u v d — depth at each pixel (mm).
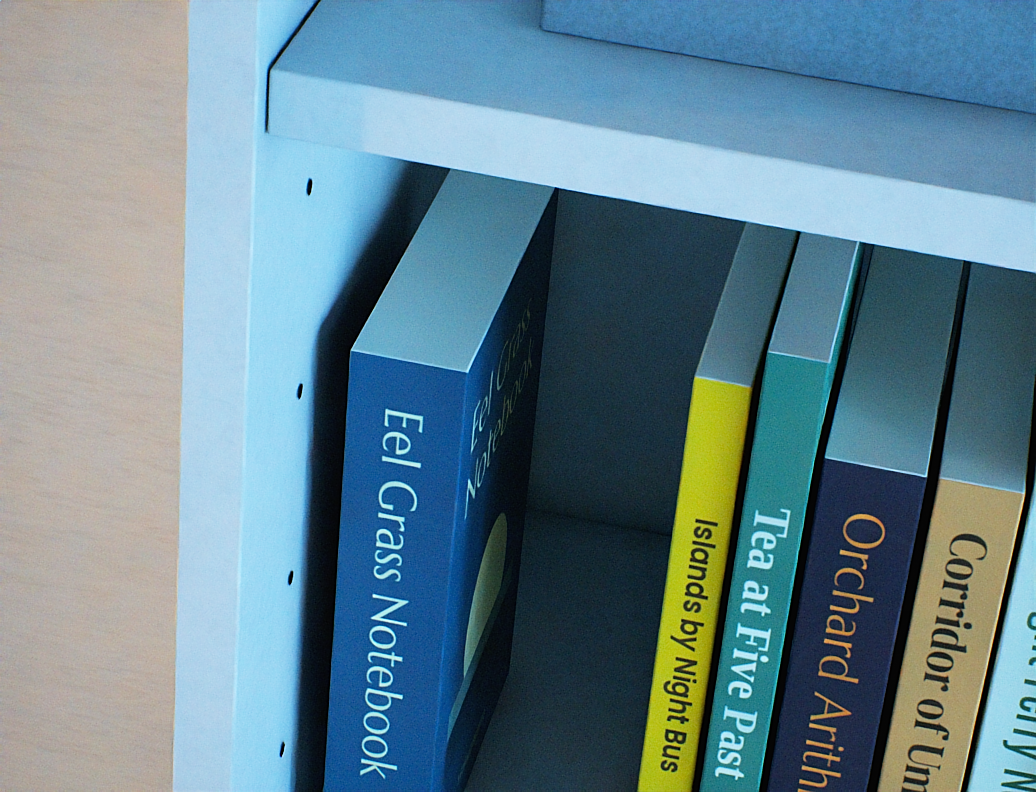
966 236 636
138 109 1025
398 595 789
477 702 886
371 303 826
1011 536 727
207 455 706
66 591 1152
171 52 1010
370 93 649
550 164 649
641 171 645
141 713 1179
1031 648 749
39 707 1189
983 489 721
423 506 771
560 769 910
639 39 680
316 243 739
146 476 1113
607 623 981
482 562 838
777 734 776
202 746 758
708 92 663
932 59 666
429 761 819
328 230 750
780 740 776
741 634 758
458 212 822
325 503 815
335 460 817
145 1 1001
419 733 814
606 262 978
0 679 1185
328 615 852
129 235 1054
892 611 746
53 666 1175
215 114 654
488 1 697
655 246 970
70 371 1093
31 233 1063
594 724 931
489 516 834
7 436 1117
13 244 1068
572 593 994
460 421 754
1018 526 763
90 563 1142
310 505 794
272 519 749
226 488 710
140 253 1058
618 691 948
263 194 672
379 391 754
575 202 968
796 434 721
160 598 1144
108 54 1016
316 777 883
